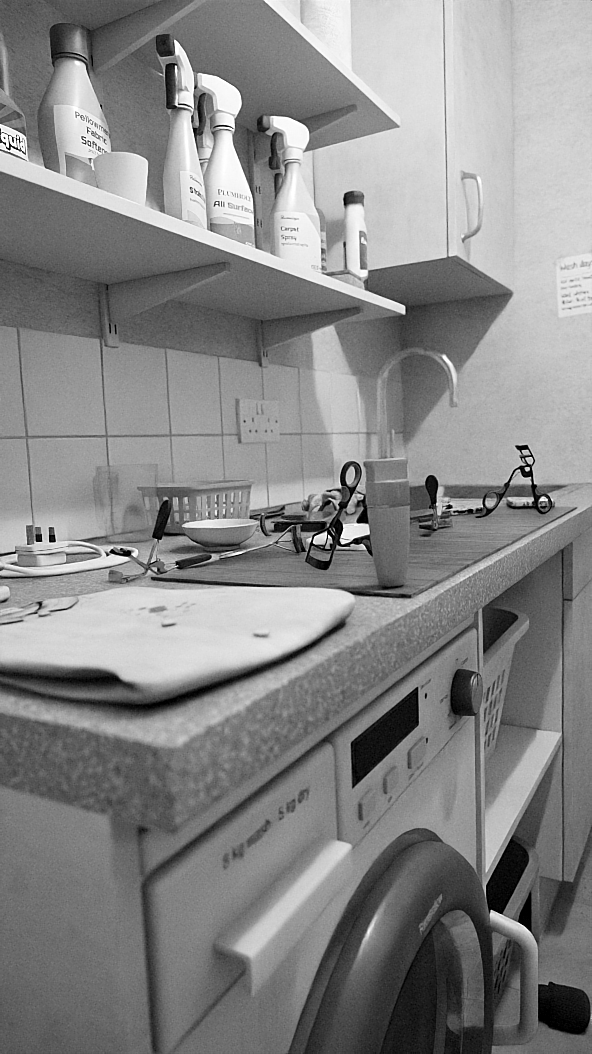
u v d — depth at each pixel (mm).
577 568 1466
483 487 2009
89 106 921
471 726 883
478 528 1040
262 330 1512
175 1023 398
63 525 1076
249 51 1167
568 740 1462
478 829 926
